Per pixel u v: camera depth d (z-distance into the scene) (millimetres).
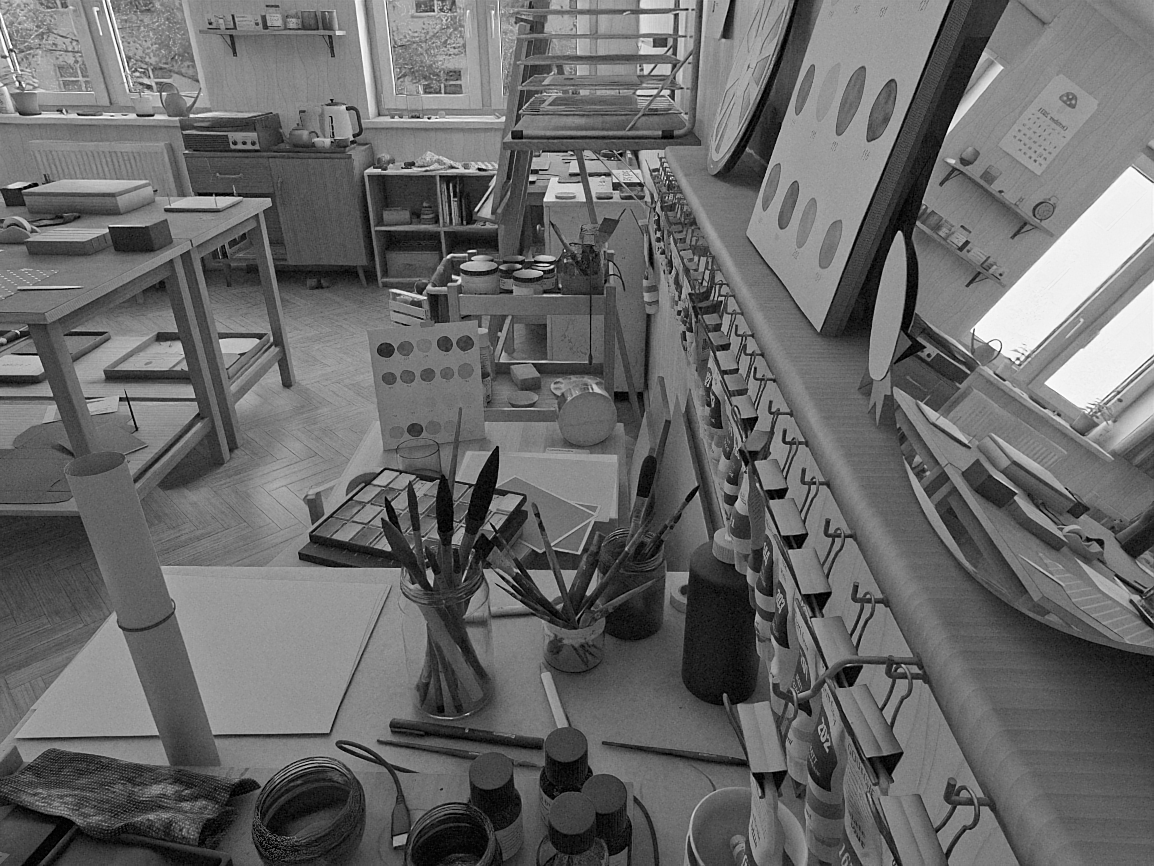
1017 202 270
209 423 2609
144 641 621
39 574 2157
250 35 4258
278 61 4313
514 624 886
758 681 808
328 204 4240
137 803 616
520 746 731
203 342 2604
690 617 757
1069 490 207
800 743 326
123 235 2253
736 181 869
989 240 281
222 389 2684
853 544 615
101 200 2696
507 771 570
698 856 561
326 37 4251
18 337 3217
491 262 1997
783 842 259
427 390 1684
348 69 4321
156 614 618
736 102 874
